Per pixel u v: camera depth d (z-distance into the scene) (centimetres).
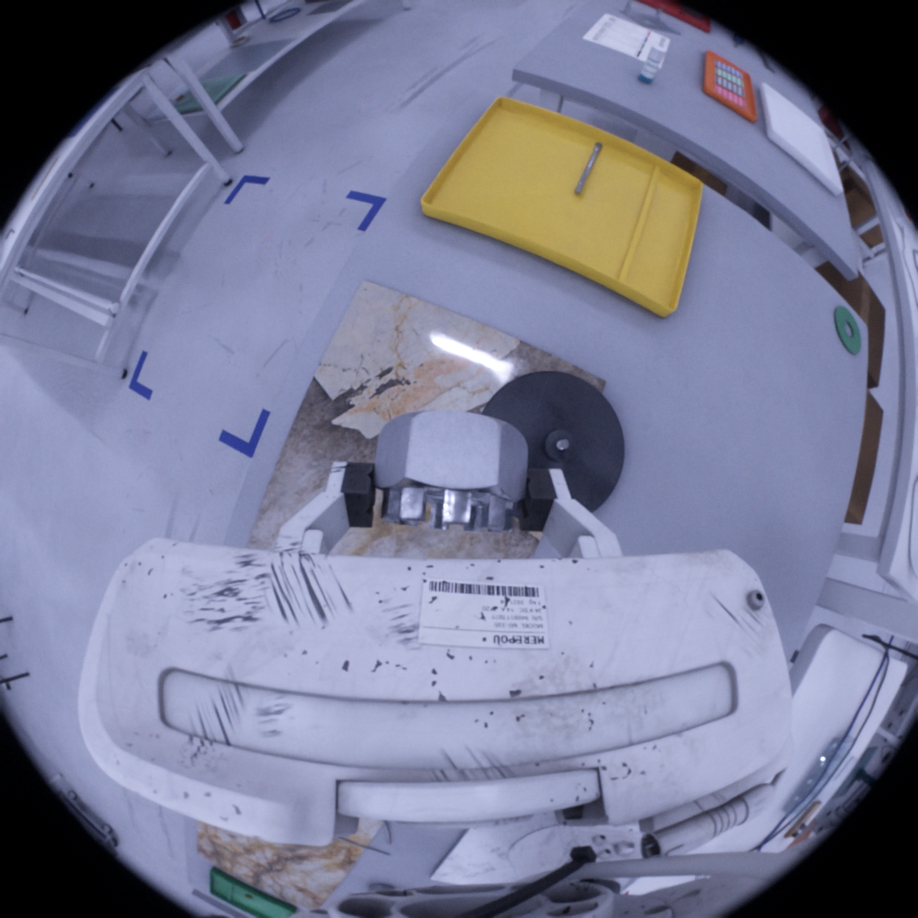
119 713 5.3
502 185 39.1
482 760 6.8
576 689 7.9
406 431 12.1
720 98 37.9
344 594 9.1
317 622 8.5
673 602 9.6
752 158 38.9
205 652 7.4
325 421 39.3
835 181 37.3
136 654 6.7
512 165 39.1
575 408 37.2
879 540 37.5
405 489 12.0
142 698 6.0
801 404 38.9
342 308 39.5
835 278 73.8
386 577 9.6
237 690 7.1
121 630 6.9
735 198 89.6
